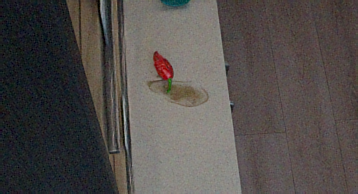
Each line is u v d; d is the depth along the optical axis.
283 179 1.893
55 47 0.198
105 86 0.388
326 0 2.128
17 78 0.216
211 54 1.029
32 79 0.219
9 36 0.185
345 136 1.967
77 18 0.361
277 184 1.885
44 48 0.197
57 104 0.245
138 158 0.955
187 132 0.979
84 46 0.356
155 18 1.037
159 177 0.950
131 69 1.001
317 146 1.943
